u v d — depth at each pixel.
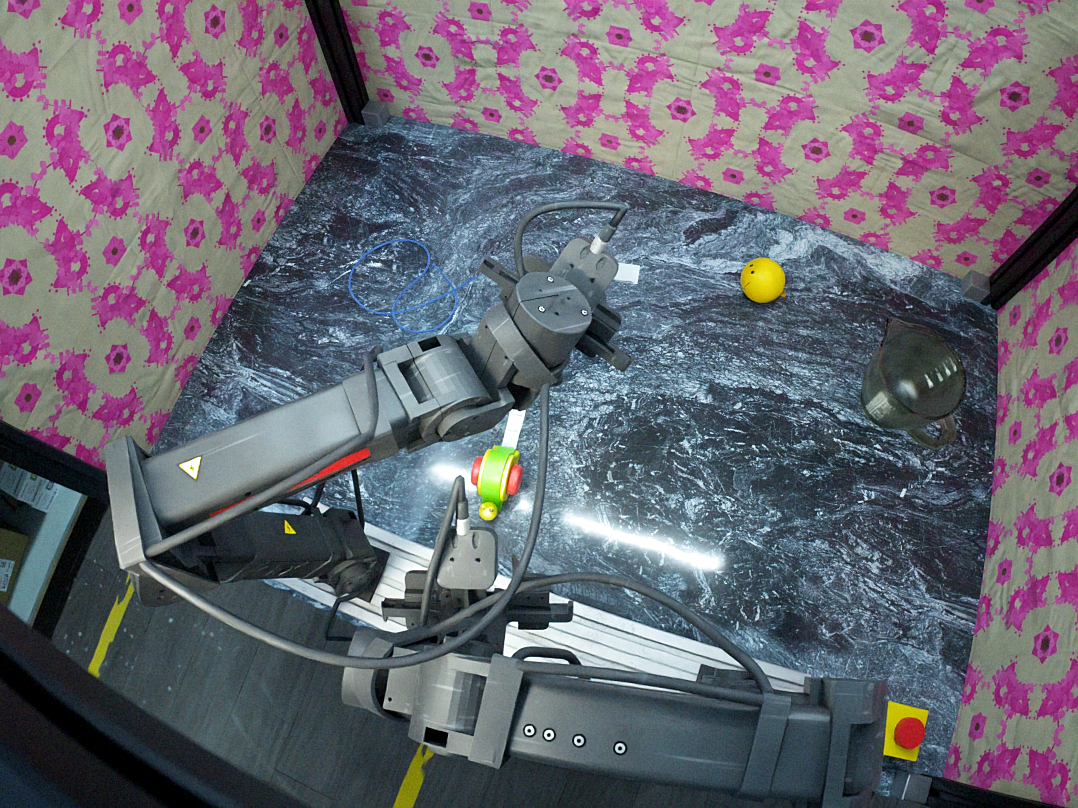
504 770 1.439
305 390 0.908
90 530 1.707
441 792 1.420
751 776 0.282
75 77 0.541
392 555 0.771
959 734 0.663
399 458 0.862
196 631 1.588
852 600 0.760
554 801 1.404
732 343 0.911
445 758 1.454
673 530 0.810
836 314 0.925
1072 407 0.654
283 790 1.420
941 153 0.751
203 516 0.375
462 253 0.989
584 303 0.470
